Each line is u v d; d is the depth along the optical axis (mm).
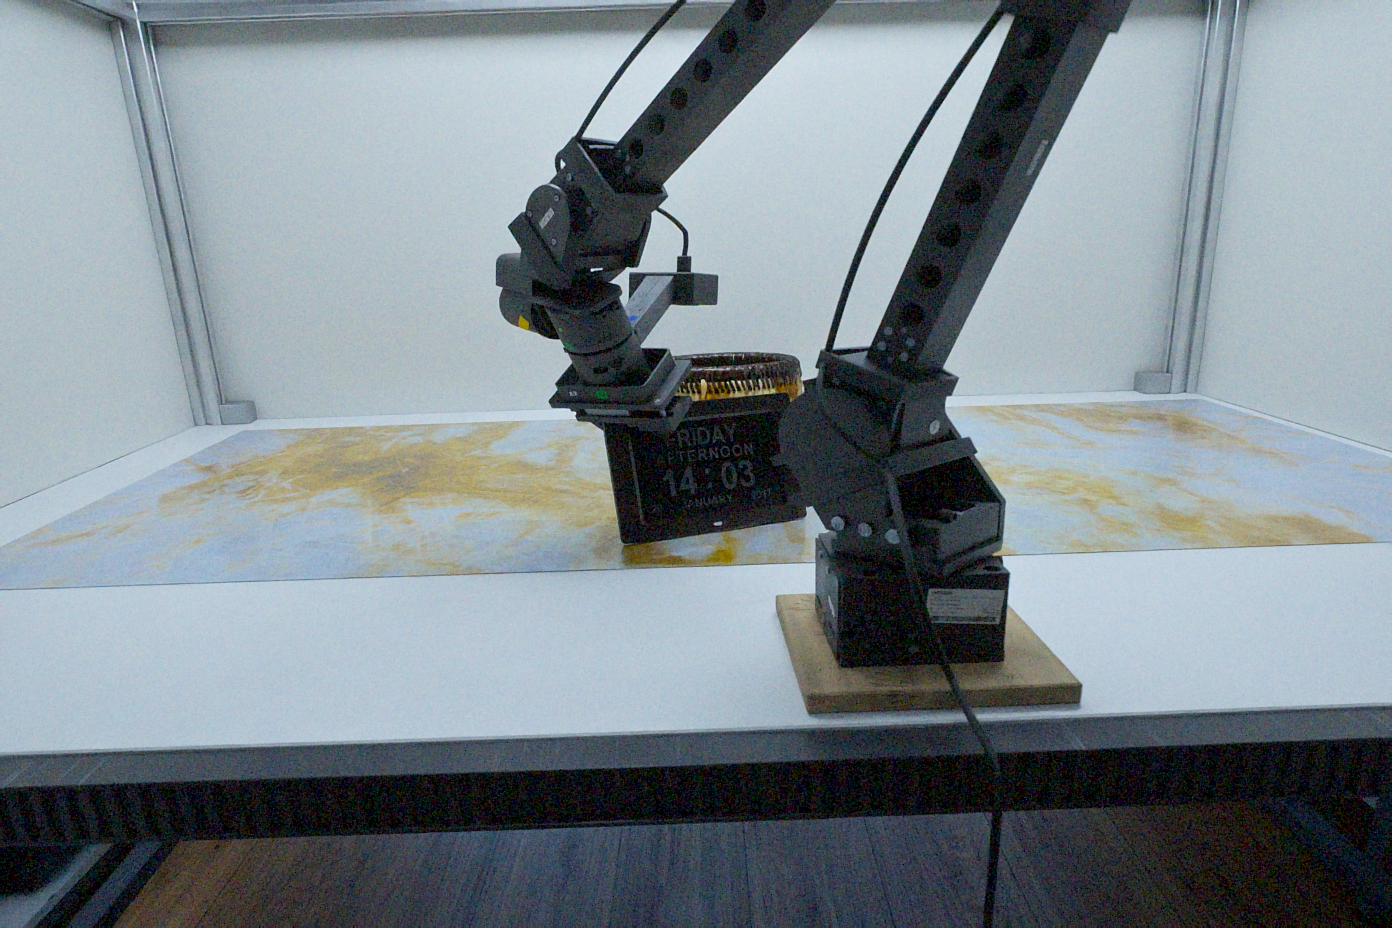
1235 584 695
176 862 1471
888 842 1466
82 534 906
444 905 1358
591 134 1353
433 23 1301
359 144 1352
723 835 1497
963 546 547
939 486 595
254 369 1457
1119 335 1462
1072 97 454
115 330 1245
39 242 1099
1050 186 1387
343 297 1423
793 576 741
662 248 1408
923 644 553
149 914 1358
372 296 1424
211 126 1340
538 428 1335
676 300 825
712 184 1379
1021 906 1317
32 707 566
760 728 518
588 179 654
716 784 494
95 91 1223
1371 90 1064
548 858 1454
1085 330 1459
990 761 463
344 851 1486
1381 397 1074
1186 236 1385
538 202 689
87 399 1177
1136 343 1467
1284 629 617
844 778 494
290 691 576
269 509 971
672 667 593
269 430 1385
